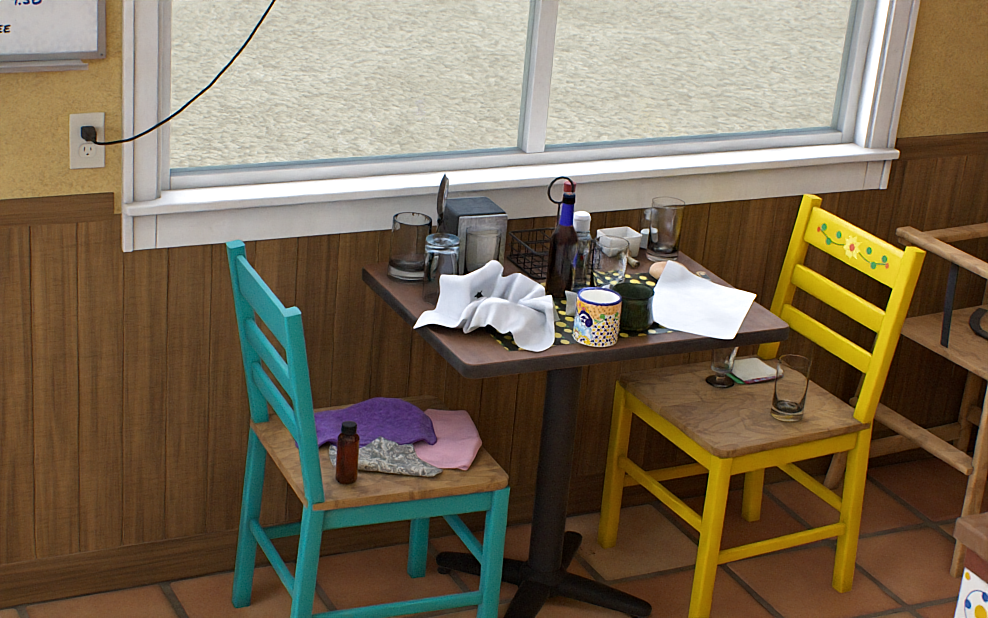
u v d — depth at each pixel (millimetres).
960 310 4695
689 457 4656
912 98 4518
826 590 4314
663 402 4130
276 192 3840
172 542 4080
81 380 3832
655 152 4303
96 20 3540
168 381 3922
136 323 3836
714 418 4073
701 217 4374
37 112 3571
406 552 4318
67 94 3583
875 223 4621
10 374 3757
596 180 4152
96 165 3660
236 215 3828
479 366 3517
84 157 3643
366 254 4013
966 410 4929
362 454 3722
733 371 4301
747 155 4369
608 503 4362
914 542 4569
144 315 3837
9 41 3483
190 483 4045
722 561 4068
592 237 4258
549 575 4115
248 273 3620
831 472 4768
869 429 4136
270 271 3926
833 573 4318
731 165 4301
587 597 4107
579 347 3633
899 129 4539
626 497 4612
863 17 4414
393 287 3849
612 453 4317
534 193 4130
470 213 3873
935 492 4837
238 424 4039
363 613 3724
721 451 3931
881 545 4540
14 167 3594
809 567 4408
